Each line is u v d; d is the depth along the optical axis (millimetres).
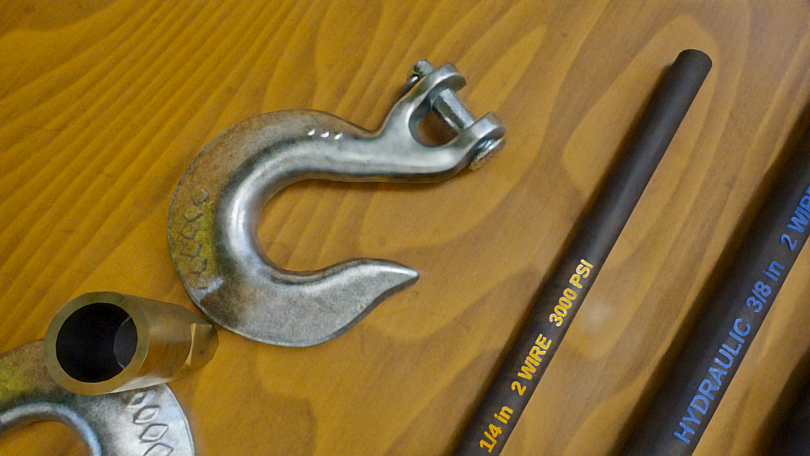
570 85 214
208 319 187
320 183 199
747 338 181
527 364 177
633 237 202
